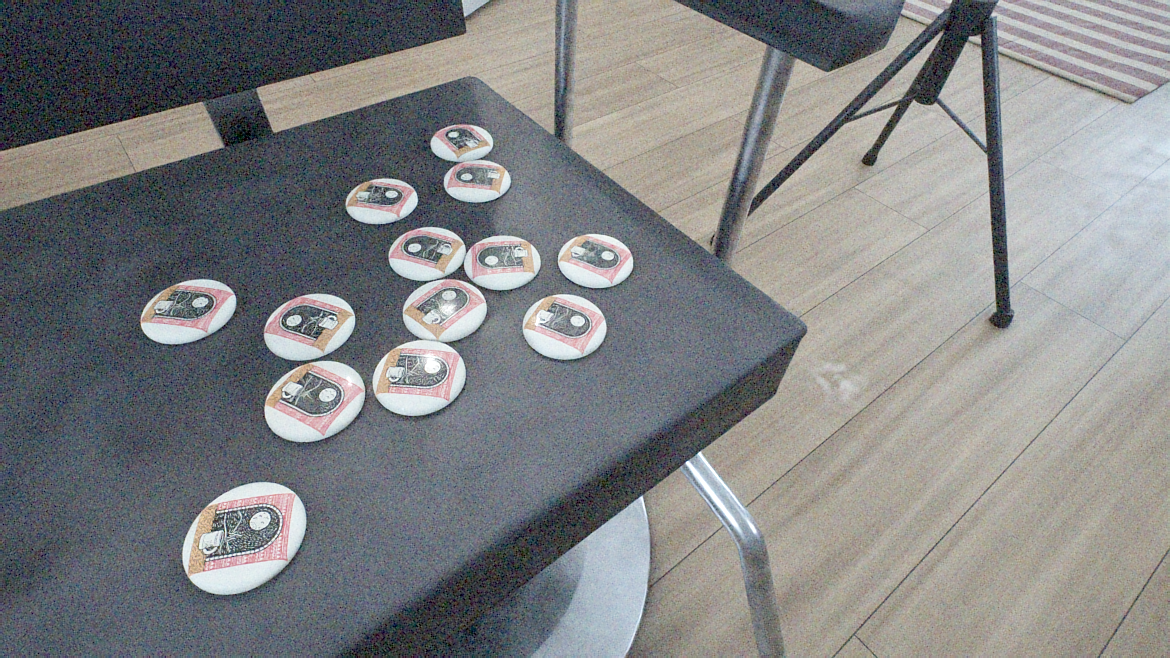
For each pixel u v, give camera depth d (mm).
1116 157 1516
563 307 422
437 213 501
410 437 358
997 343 1086
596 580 758
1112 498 889
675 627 749
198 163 536
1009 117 1637
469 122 599
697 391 387
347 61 573
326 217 492
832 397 993
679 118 1582
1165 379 1043
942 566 813
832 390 1003
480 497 334
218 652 280
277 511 317
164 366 387
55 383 376
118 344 398
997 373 1039
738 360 406
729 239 521
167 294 418
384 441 356
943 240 1277
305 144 563
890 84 1747
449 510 328
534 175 542
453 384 376
